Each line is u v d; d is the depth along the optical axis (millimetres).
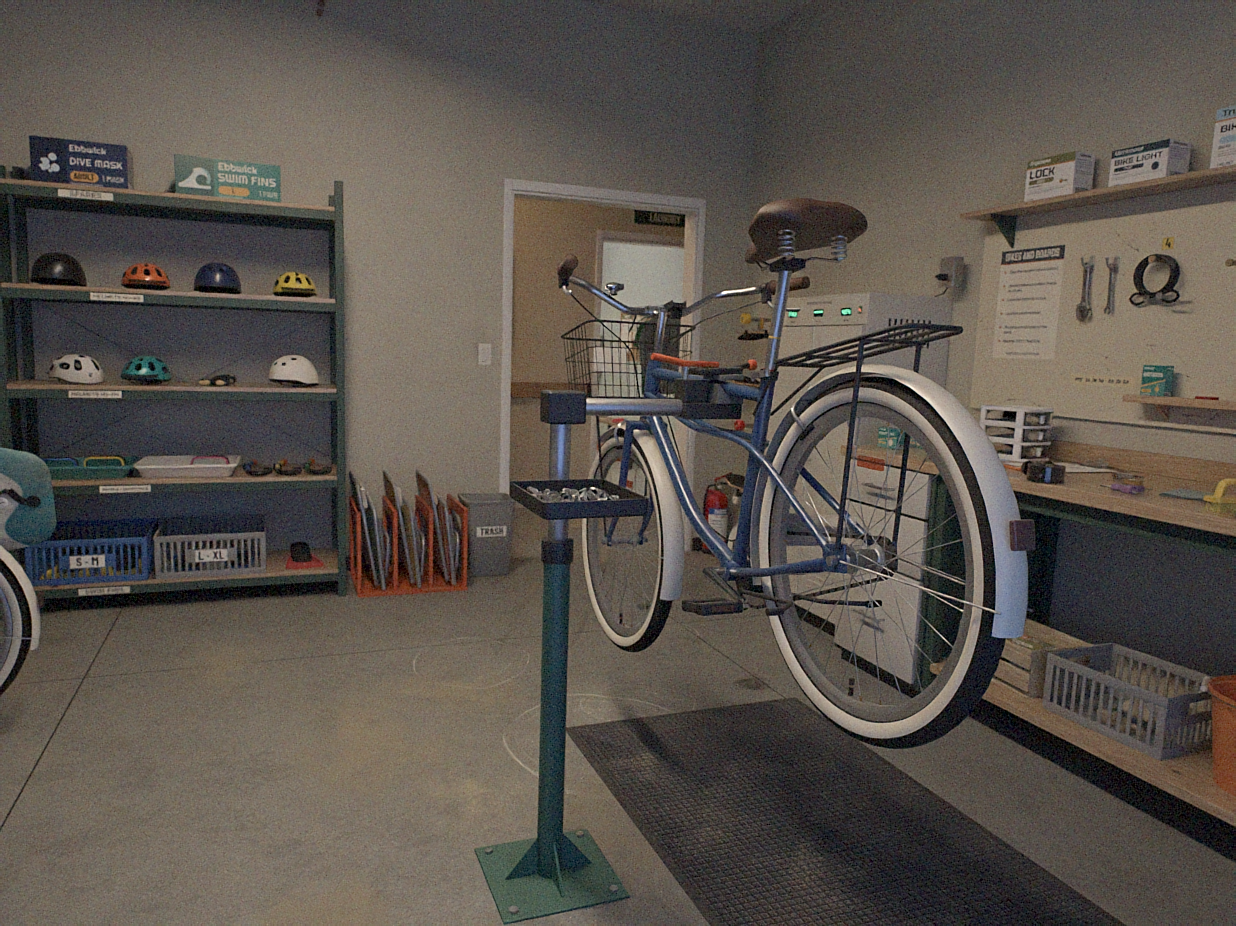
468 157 4674
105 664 3293
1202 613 2760
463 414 4857
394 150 4534
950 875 2120
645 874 2089
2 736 2685
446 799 2403
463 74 4606
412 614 4023
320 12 4263
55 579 3807
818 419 1680
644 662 3507
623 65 4911
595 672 3381
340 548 4228
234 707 2951
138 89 4086
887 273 4142
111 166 3764
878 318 3618
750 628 3986
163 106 4132
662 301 8911
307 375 4140
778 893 2027
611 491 1888
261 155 4312
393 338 4663
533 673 3349
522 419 6692
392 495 4442
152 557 4111
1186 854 2255
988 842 2272
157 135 4140
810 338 3943
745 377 5174
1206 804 2176
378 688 3154
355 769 2553
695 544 5493
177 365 4307
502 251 4810
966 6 3644
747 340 5103
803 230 1708
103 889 1965
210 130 4217
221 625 3781
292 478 4107
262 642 3588
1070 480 2663
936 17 3809
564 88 4809
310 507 4630
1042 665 2793
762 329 4903
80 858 2078
